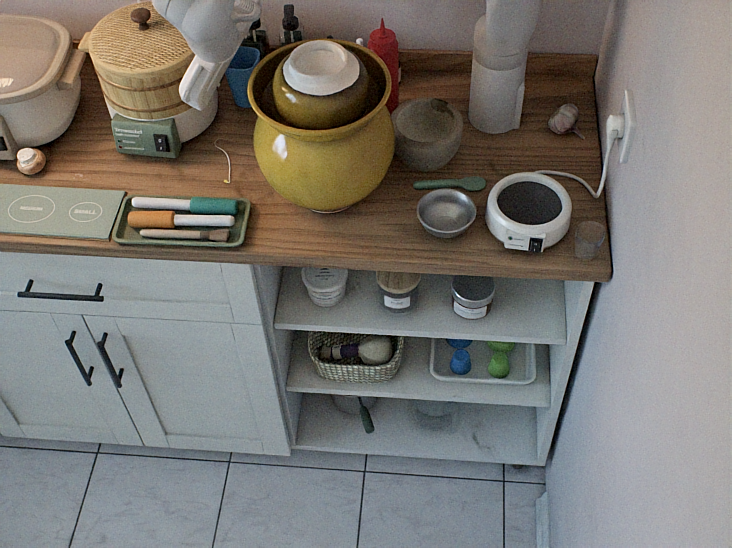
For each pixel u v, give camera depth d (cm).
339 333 197.2
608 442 140.4
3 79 164.1
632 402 124.9
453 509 210.1
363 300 174.7
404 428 210.3
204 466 219.2
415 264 145.8
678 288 104.0
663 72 116.6
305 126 134.8
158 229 149.3
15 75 164.7
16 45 169.2
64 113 161.7
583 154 158.8
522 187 148.9
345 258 146.5
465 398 187.3
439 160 154.1
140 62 148.8
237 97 167.2
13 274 163.2
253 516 210.9
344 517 209.9
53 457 222.2
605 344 147.0
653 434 112.2
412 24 167.3
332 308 173.8
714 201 91.8
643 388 118.8
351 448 207.6
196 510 212.3
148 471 218.9
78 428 208.5
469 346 194.5
